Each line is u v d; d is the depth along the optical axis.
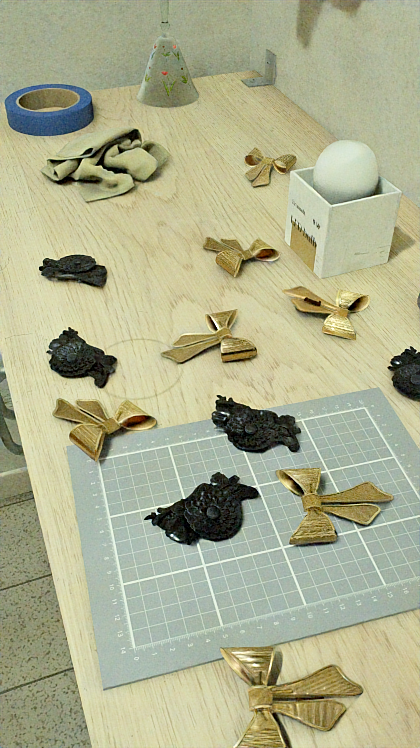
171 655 0.379
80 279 0.637
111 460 0.481
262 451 0.488
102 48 0.995
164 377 0.549
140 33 1.000
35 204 0.752
